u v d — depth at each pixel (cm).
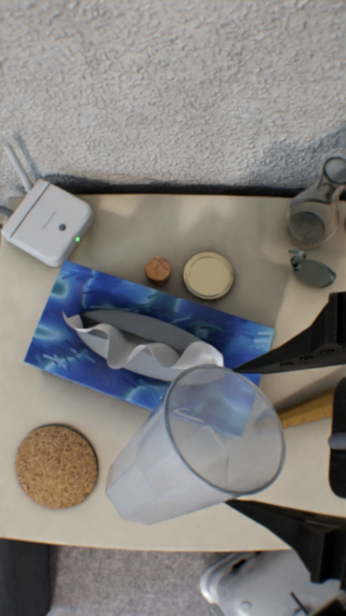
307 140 55.9
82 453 56.6
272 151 58.9
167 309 53.5
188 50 42.1
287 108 50.2
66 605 123.0
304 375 59.0
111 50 42.1
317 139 55.6
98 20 38.2
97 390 53.7
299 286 61.8
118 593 124.1
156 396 51.3
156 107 51.0
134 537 54.4
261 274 62.3
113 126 54.5
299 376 59.0
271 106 50.1
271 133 55.1
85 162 62.3
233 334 52.8
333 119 51.4
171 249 63.2
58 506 54.9
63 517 55.1
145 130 55.4
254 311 61.1
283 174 64.2
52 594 123.8
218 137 56.5
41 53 42.0
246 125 53.8
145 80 46.6
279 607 96.1
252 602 96.6
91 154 60.4
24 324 61.0
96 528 54.7
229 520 54.8
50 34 39.6
